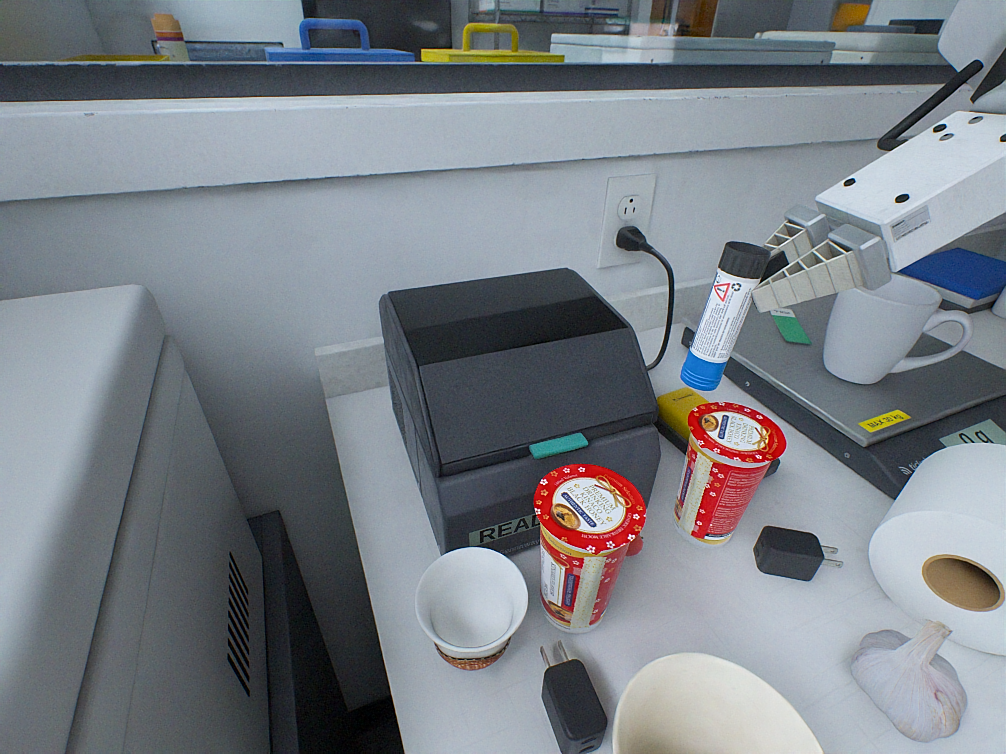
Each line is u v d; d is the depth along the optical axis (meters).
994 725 0.321
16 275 0.431
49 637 0.177
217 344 0.529
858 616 0.379
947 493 0.352
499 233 0.590
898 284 0.540
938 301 0.487
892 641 0.322
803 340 0.621
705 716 0.256
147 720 0.232
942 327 0.763
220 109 0.418
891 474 0.465
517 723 0.316
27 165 0.388
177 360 0.419
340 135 0.462
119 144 0.403
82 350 0.306
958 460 0.384
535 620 0.371
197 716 0.292
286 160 0.455
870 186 0.291
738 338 0.626
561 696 0.301
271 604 0.556
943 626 0.297
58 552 0.197
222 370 0.545
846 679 0.342
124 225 0.443
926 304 0.481
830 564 0.393
